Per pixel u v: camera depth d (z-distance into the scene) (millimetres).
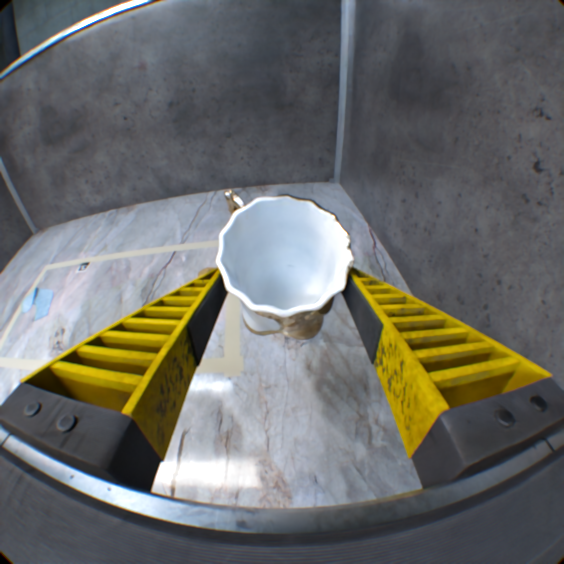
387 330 65
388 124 485
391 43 359
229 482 272
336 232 113
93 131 639
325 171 907
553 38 74
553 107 120
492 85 189
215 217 763
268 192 878
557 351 166
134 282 562
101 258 643
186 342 67
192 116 695
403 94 392
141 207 867
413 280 500
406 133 426
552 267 175
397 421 54
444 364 54
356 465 285
